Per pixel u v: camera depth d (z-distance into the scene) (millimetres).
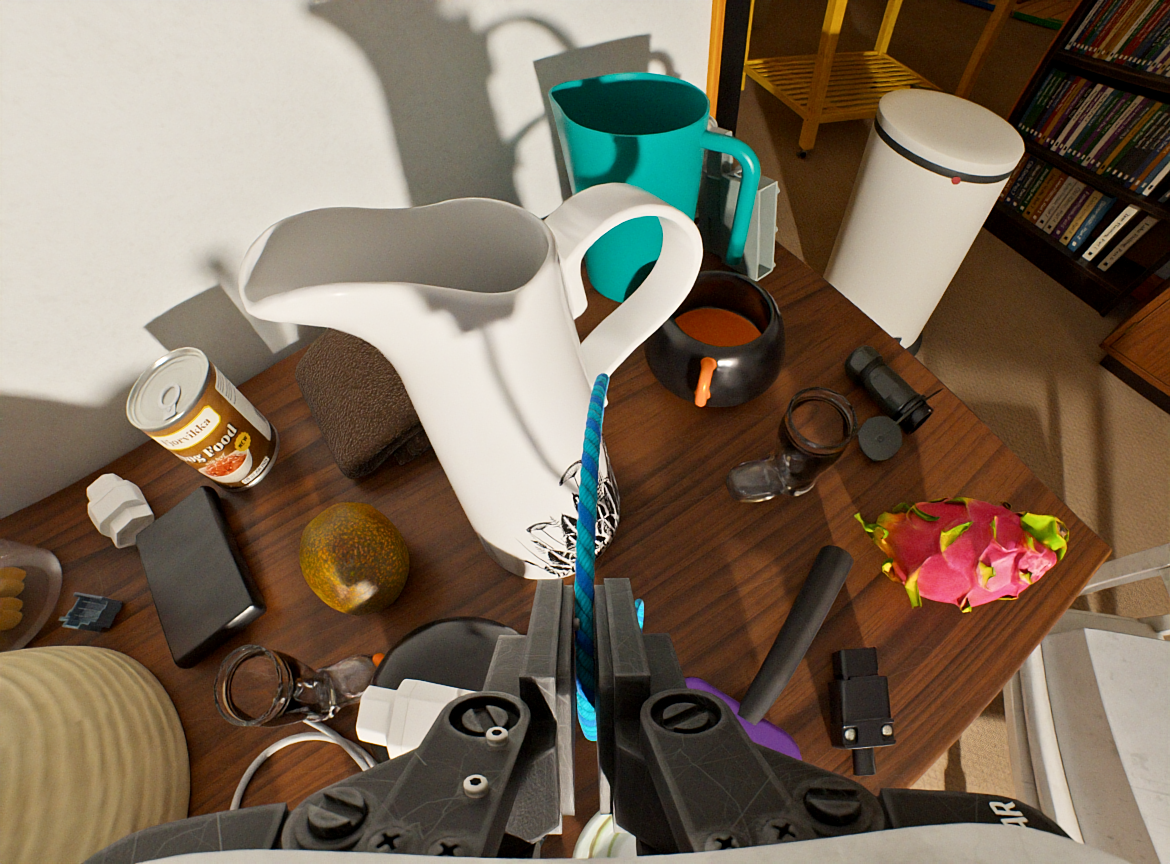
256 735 306
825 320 478
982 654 313
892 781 277
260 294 145
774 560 364
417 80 388
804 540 371
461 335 169
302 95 344
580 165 383
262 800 284
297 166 382
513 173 515
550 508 280
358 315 145
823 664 323
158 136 305
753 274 490
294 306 133
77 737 251
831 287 501
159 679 326
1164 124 1076
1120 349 1169
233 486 403
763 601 349
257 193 377
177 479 419
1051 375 1256
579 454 265
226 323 439
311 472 418
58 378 369
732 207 458
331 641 344
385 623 351
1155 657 609
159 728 289
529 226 205
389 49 356
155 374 350
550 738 67
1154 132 1095
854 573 354
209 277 399
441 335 166
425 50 373
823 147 1852
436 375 185
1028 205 1443
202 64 292
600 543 356
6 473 396
